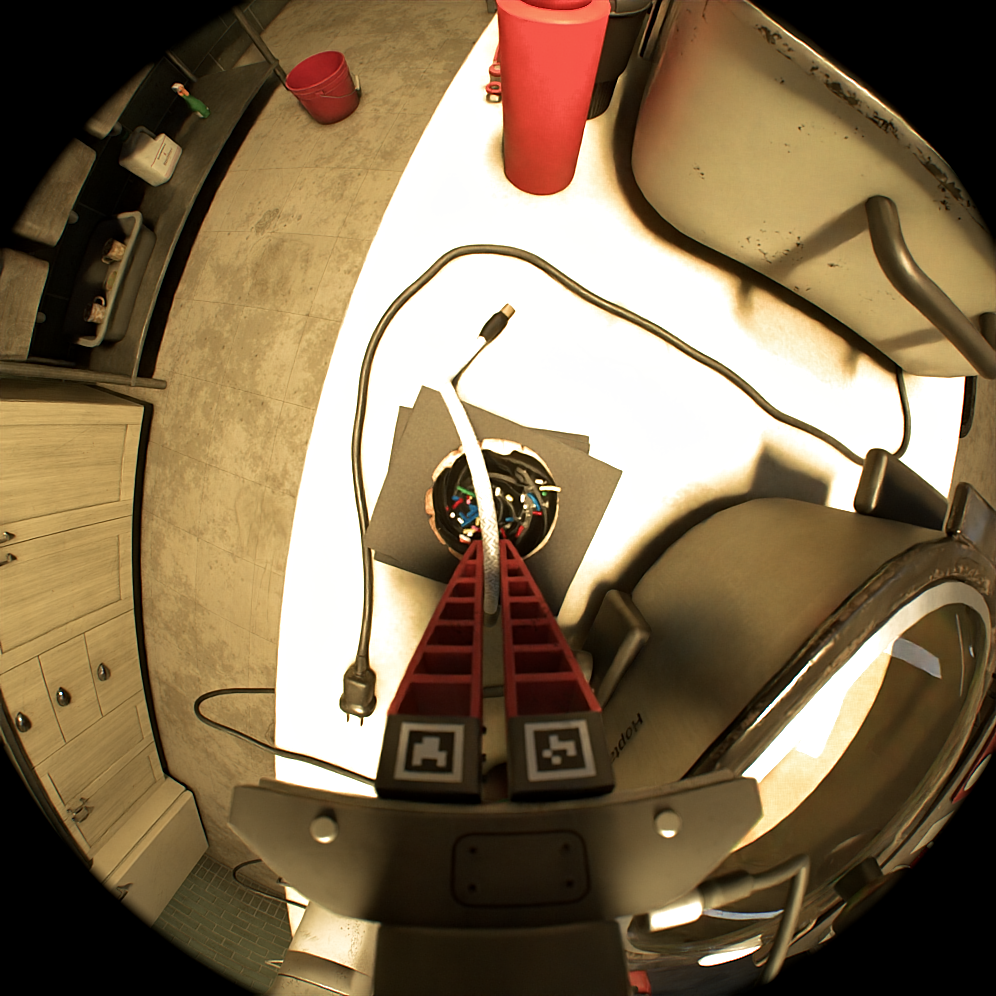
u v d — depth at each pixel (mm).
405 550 217
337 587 292
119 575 1121
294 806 63
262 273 1125
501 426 206
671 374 261
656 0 120
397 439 235
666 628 186
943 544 92
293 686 308
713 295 251
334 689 306
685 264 249
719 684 127
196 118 845
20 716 551
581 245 251
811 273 183
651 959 132
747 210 161
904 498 140
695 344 257
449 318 263
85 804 763
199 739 1424
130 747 1148
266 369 1171
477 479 166
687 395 263
